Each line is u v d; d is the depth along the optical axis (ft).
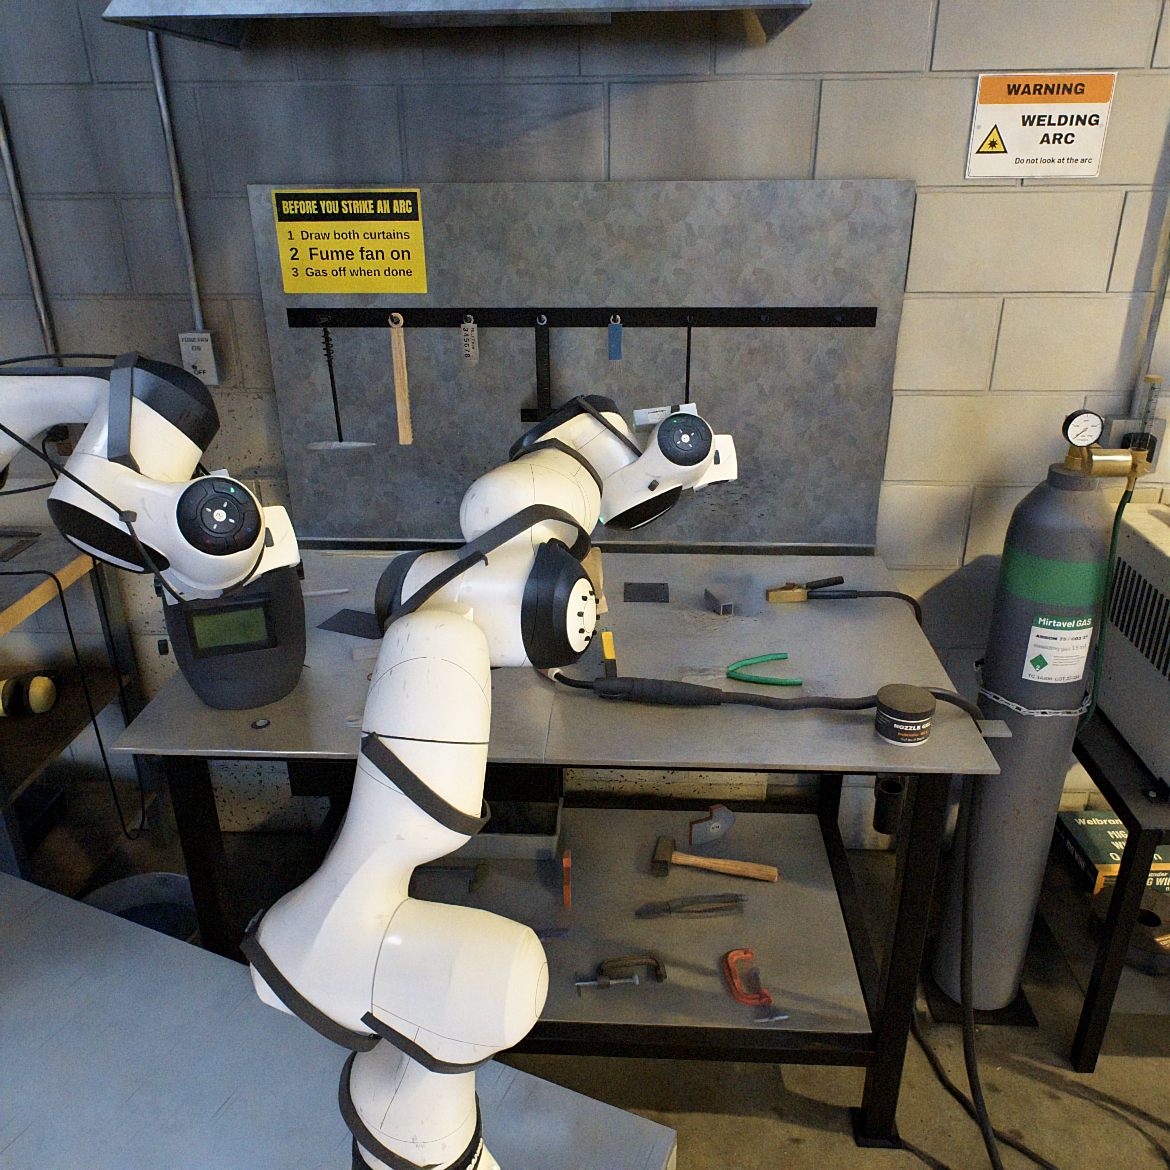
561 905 6.785
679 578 6.704
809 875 7.039
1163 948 6.394
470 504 3.132
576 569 2.965
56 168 6.526
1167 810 5.701
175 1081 3.669
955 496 7.091
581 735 4.931
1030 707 5.814
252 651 4.869
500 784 5.201
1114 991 6.075
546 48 6.079
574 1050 5.807
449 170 6.395
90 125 6.407
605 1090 6.286
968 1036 5.614
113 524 2.752
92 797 8.205
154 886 6.917
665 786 8.246
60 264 6.778
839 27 5.950
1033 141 6.129
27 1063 3.748
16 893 4.608
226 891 5.545
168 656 8.003
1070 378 6.713
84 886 7.243
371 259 6.594
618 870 7.107
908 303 6.571
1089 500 5.390
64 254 6.749
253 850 8.470
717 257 6.475
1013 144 6.142
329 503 7.332
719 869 7.022
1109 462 5.056
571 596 2.897
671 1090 6.281
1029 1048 6.546
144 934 4.359
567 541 3.311
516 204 6.411
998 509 7.113
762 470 7.044
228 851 8.461
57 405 3.023
